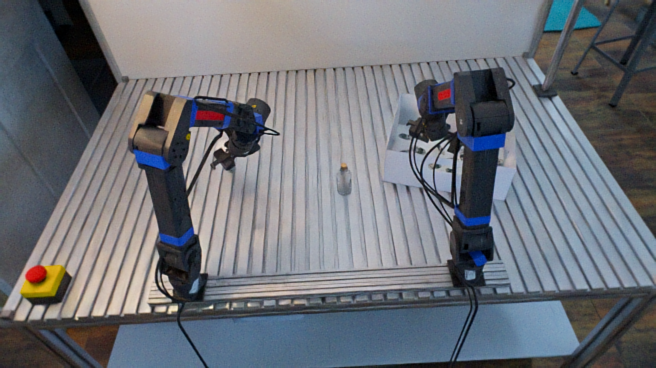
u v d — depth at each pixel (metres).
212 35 1.515
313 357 1.405
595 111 2.534
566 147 1.278
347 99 1.507
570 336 1.415
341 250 1.068
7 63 1.553
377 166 1.277
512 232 1.082
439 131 1.117
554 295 0.989
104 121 1.464
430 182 1.172
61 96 1.890
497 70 0.785
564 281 0.985
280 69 1.621
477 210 0.858
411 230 1.100
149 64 1.588
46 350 1.123
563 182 1.196
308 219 1.154
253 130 1.014
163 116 0.781
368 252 1.061
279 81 1.579
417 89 1.108
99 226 1.156
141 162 0.771
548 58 2.930
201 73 1.622
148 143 0.747
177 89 1.573
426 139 1.252
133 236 1.128
